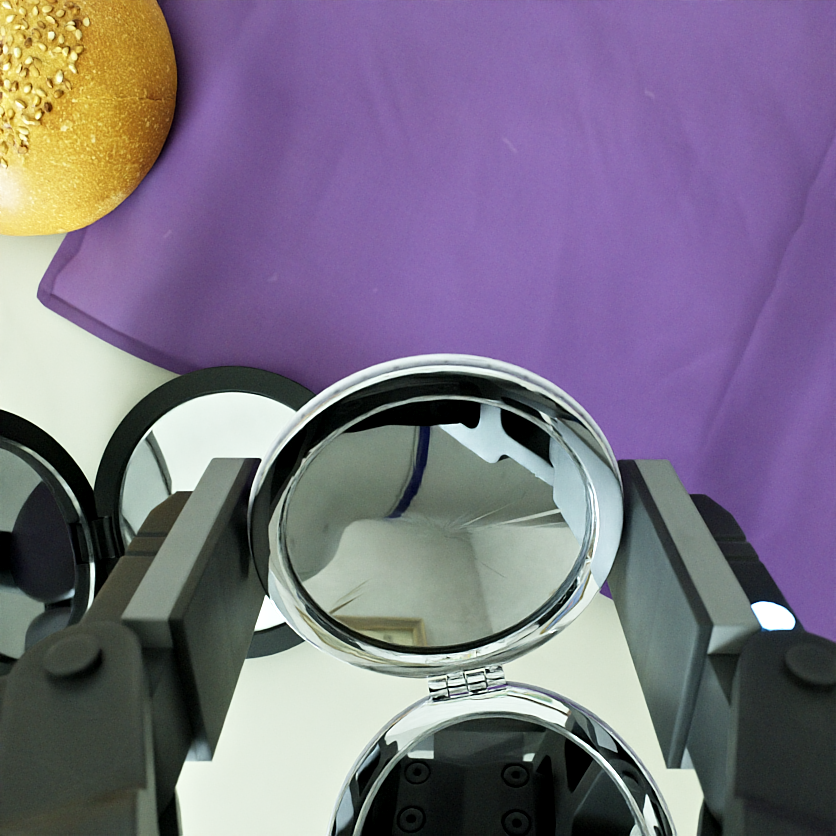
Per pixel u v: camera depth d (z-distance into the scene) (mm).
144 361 179
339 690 177
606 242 170
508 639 110
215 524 90
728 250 165
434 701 112
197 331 174
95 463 180
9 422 156
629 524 100
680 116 169
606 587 164
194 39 169
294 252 175
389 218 174
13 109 146
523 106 171
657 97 169
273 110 171
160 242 169
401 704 176
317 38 174
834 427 168
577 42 170
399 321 174
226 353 176
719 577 80
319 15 174
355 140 174
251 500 97
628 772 106
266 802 178
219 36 168
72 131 151
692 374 164
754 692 64
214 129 168
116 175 160
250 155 170
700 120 169
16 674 67
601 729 109
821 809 54
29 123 147
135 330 172
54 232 168
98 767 58
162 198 169
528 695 111
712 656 75
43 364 181
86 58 148
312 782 177
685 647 77
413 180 173
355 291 174
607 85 170
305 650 177
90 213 165
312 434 91
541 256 171
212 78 167
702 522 90
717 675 73
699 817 78
